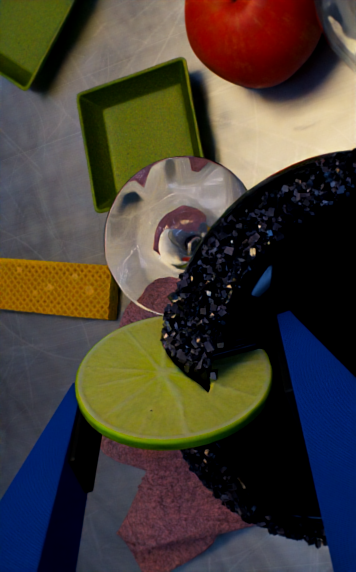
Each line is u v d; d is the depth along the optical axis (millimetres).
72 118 583
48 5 587
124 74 566
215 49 464
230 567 527
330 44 504
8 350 604
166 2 553
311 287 186
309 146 509
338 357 192
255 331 185
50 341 588
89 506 572
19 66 596
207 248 179
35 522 146
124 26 566
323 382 152
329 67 504
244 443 191
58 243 587
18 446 599
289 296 185
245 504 185
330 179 174
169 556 539
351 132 498
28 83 575
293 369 161
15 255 603
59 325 585
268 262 182
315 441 137
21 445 598
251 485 194
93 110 563
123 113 559
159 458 513
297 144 512
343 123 500
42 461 165
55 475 158
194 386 175
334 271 187
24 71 593
